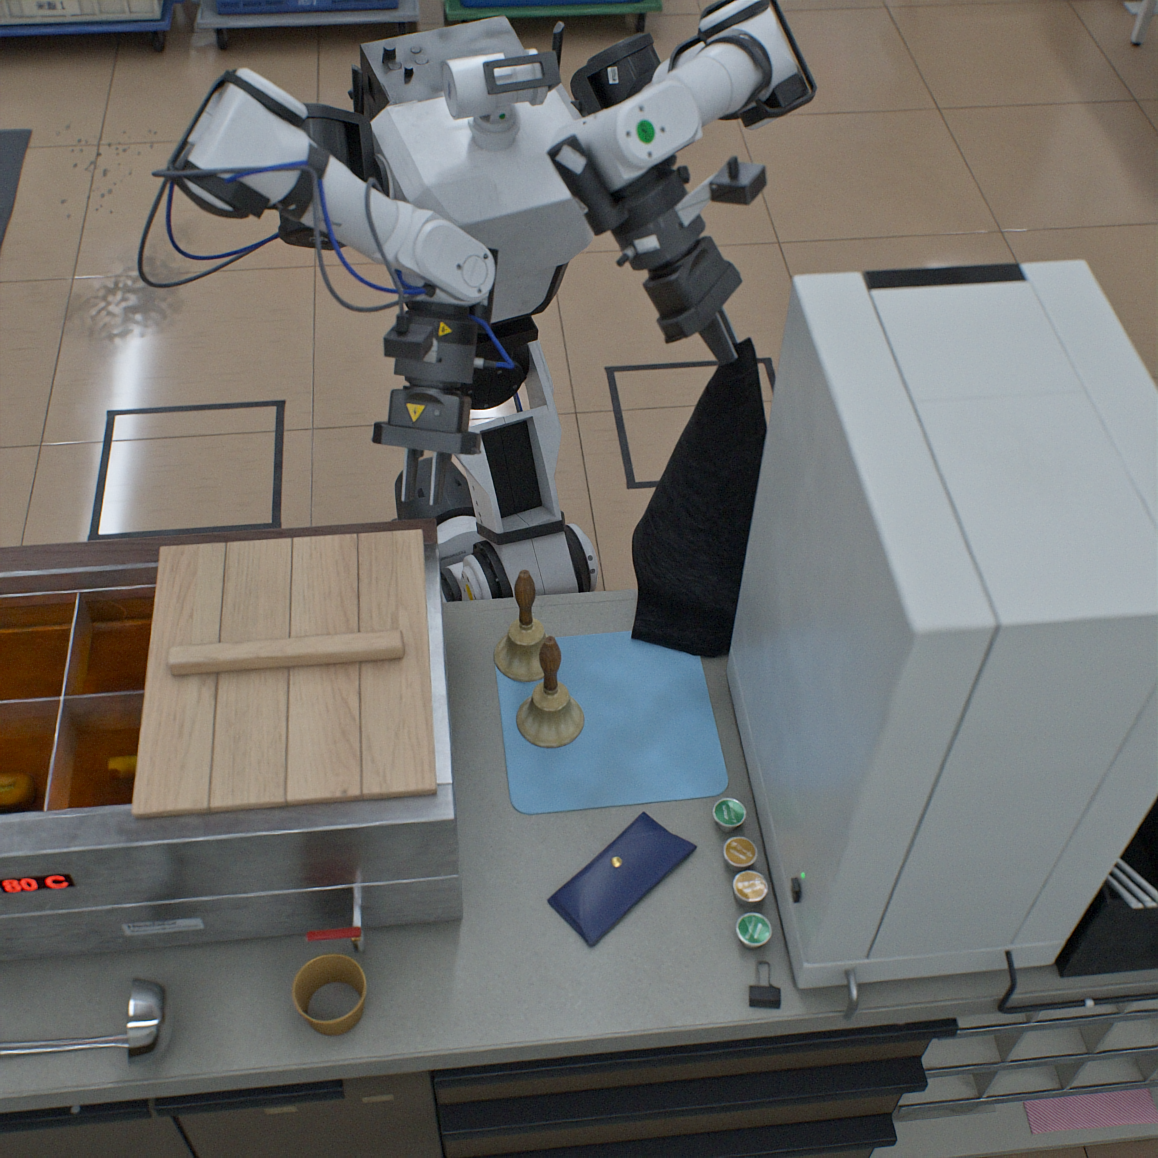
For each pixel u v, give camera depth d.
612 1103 1.651
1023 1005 1.515
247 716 1.424
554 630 1.806
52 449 3.134
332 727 1.417
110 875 1.377
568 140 1.371
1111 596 1.047
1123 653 1.073
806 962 1.435
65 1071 1.424
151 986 1.407
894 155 3.960
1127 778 1.219
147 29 4.122
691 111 1.399
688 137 1.398
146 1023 1.378
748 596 1.585
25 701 1.477
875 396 1.186
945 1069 1.748
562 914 1.542
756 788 1.615
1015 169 3.926
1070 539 1.083
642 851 1.576
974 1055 1.773
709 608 1.796
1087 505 1.107
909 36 4.394
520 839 1.607
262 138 1.376
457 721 1.712
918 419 1.173
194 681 1.451
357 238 1.467
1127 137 4.043
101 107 4.042
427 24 4.385
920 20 4.461
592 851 1.599
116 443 3.150
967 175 3.903
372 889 1.454
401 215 1.480
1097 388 1.198
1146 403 1.187
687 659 1.778
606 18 4.431
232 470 3.102
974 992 1.498
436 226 1.482
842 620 1.208
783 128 4.039
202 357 3.345
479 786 1.652
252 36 4.317
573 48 4.307
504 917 1.544
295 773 1.381
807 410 1.274
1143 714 1.143
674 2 4.506
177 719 1.420
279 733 1.411
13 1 4.050
